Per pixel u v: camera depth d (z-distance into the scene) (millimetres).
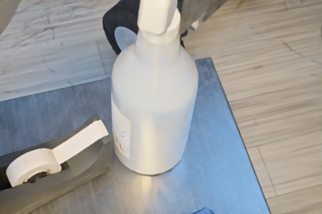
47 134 742
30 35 1897
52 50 1875
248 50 1913
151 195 711
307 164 1737
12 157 674
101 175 720
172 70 573
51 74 1835
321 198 1691
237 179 726
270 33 1948
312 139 1776
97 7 1962
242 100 1826
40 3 1957
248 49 1914
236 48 1914
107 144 672
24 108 757
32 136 739
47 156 666
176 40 551
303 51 1921
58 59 1861
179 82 584
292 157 1745
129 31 1721
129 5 1669
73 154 675
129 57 583
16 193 651
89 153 685
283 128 1788
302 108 1823
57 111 757
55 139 700
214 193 717
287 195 1690
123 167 726
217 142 748
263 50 1915
